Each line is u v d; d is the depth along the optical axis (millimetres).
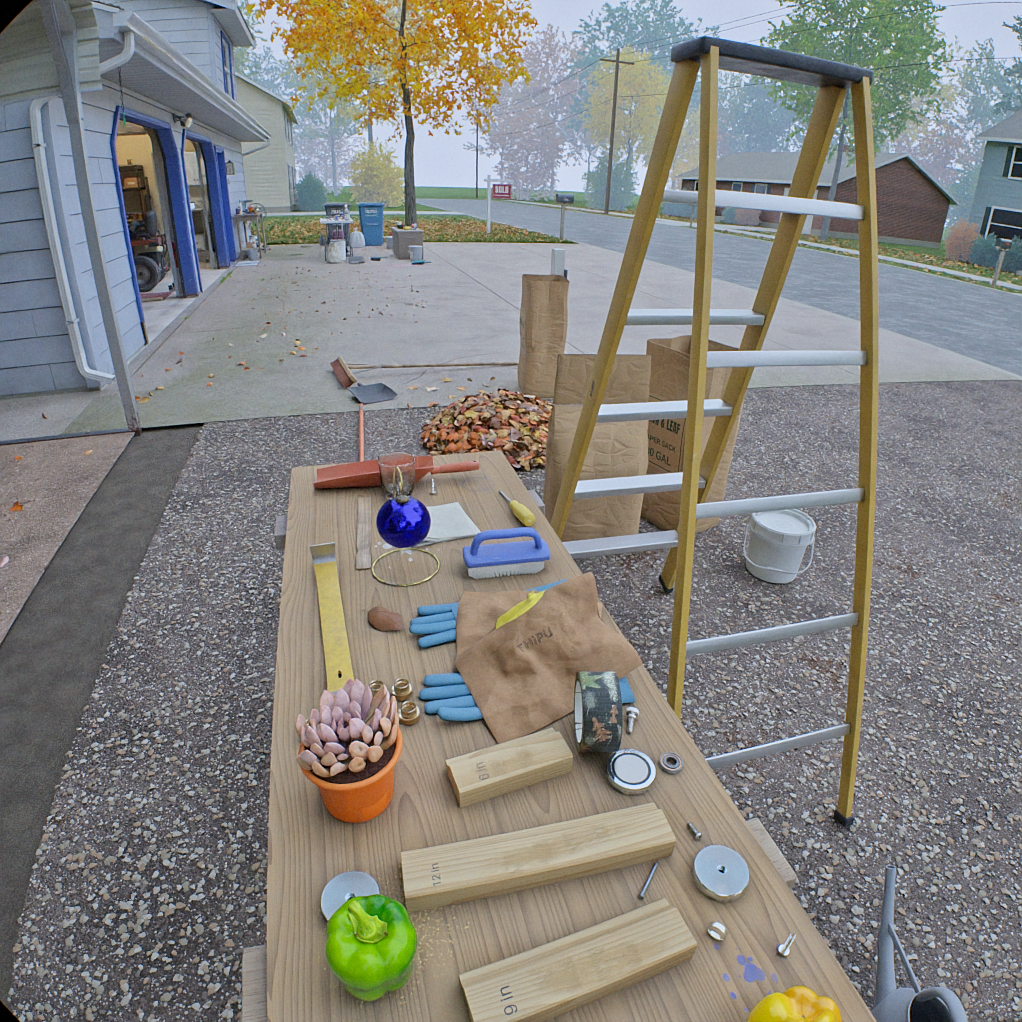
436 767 788
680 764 798
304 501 1413
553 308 4244
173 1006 1077
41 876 1274
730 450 2719
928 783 1638
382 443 3661
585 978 540
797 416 4420
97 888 1274
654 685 935
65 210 3816
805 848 1469
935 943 1236
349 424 3918
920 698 1939
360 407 4119
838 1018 471
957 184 39877
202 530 2692
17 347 4080
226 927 1239
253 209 11902
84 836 1386
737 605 2370
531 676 891
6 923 1170
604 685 788
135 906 1252
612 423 2467
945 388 5389
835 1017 464
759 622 2280
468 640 985
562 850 660
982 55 48789
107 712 1741
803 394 4923
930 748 1751
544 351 4366
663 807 747
